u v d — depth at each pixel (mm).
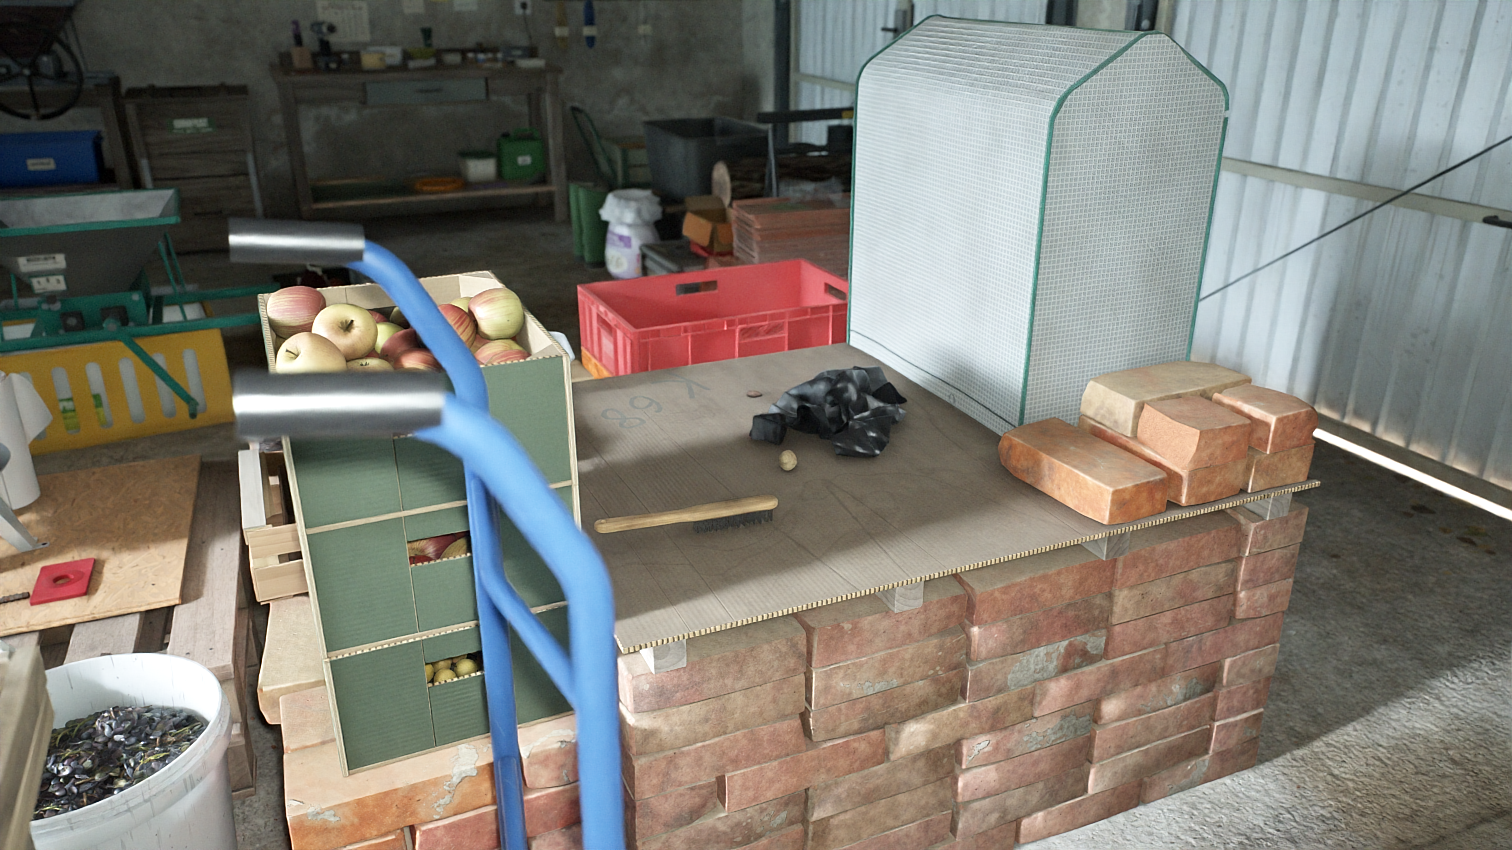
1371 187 3078
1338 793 1928
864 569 1500
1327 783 1951
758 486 1736
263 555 1616
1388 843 1822
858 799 1608
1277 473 1720
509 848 936
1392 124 3051
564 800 1383
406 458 1193
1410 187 3031
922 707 1595
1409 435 3122
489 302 1349
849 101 5708
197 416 3407
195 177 5298
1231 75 3488
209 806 1548
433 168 6224
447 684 1312
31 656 856
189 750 1481
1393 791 1934
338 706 1264
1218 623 1806
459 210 6347
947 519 1634
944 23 2122
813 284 2797
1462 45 2828
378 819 1287
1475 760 2010
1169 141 1756
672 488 1729
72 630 2125
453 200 6328
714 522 1595
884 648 1526
